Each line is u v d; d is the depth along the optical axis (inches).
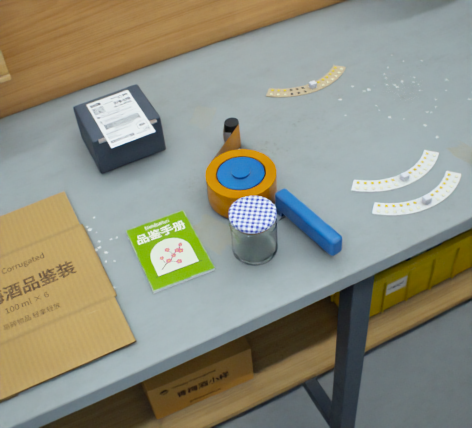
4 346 37.58
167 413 61.64
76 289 39.89
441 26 55.70
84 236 42.60
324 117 48.88
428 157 45.37
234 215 38.55
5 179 47.07
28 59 49.49
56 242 42.43
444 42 54.14
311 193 44.02
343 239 41.31
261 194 41.53
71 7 48.36
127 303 39.33
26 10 46.93
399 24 56.23
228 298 39.07
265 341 66.41
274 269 40.20
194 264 40.62
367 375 70.12
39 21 47.93
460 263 68.28
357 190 43.82
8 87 50.22
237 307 38.61
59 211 44.20
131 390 63.87
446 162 45.04
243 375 62.69
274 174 42.36
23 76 50.21
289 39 55.73
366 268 39.93
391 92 50.28
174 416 61.81
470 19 56.19
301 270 40.00
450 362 70.31
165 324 38.20
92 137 44.71
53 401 35.44
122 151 46.06
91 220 43.86
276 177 42.89
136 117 45.68
